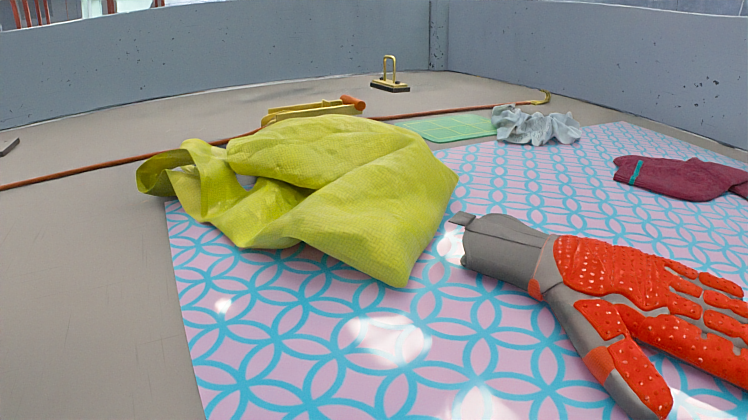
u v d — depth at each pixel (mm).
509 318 263
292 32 1172
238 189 434
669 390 173
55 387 197
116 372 215
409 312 272
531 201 429
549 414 191
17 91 862
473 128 692
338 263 327
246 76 1159
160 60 1028
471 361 230
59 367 211
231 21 1079
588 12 882
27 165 586
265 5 1105
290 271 317
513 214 401
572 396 200
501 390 209
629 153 590
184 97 1061
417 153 389
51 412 181
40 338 232
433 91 1037
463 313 270
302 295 290
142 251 343
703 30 646
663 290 239
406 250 295
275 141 420
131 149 632
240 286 298
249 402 203
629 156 549
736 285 246
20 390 191
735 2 6977
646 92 804
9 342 225
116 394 200
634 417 171
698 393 185
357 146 423
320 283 303
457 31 1329
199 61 1080
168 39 1017
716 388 186
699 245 333
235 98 1000
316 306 279
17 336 231
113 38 944
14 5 3007
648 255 279
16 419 173
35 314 254
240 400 204
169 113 878
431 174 385
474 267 299
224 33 1083
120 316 262
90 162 580
